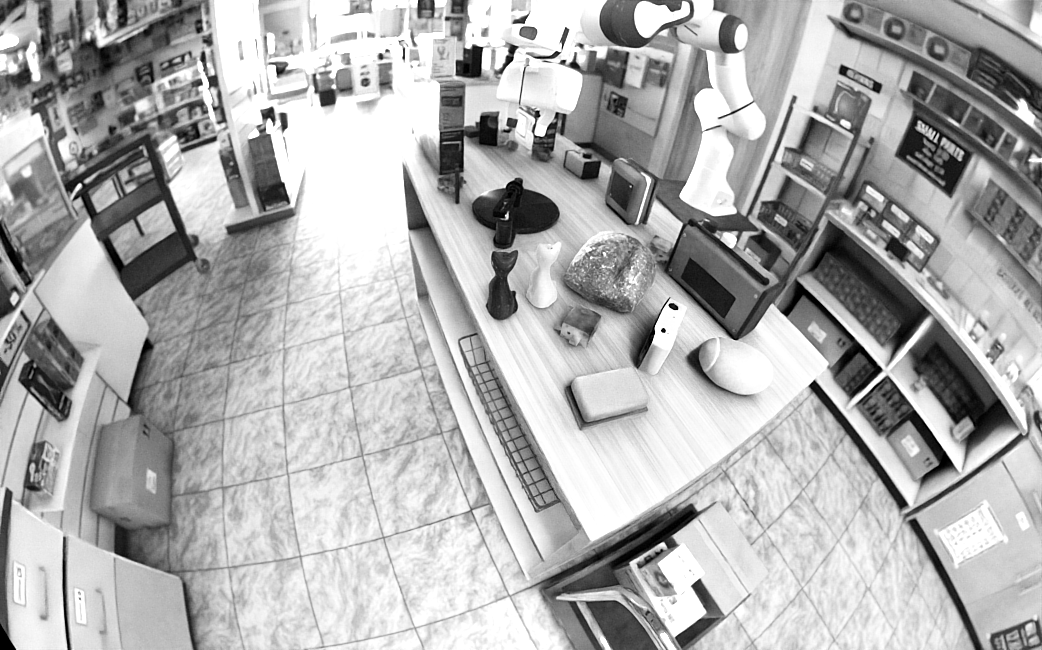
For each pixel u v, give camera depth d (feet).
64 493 1.052
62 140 6.175
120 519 1.970
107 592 0.870
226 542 2.711
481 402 2.868
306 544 3.035
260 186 6.832
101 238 3.349
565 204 2.789
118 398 2.954
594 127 12.114
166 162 8.858
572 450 1.355
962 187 2.803
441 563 3.222
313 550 3.008
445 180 2.707
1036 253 1.516
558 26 1.504
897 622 2.046
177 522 2.603
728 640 2.581
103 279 3.004
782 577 3.079
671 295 2.114
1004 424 1.931
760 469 4.281
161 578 1.671
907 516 3.269
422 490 3.816
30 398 1.146
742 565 2.411
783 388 1.656
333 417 4.299
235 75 5.272
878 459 3.957
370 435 4.217
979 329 2.300
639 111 9.831
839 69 4.253
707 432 1.448
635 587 2.506
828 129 5.020
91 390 2.356
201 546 2.537
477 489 3.924
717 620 2.440
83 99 7.078
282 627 2.239
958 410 3.020
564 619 2.523
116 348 3.179
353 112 15.018
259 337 5.020
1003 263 2.295
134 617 1.002
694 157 8.902
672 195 3.744
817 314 5.423
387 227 7.615
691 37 2.190
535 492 2.407
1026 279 1.870
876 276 4.869
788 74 5.522
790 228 5.660
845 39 3.831
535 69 1.655
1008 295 2.259
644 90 9.332
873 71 3.637
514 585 3.138
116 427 2.464
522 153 3.538
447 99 2.538
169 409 3.669
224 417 3.886
